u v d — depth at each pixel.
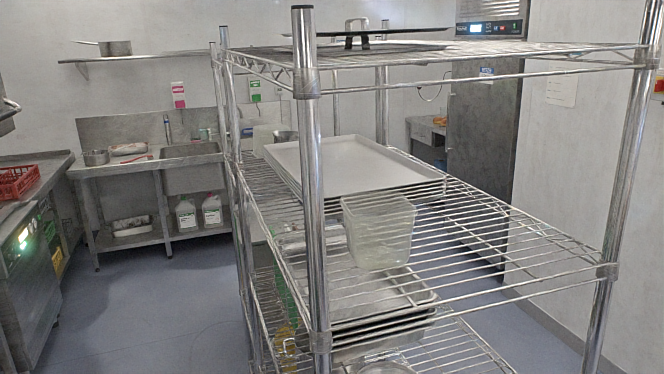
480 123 3.167
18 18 3.542
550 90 2.491
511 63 2.788
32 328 2.471
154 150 3.911
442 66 4.788
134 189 4.203
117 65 3.852
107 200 4.159
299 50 0.495
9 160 3.787
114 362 2.649
